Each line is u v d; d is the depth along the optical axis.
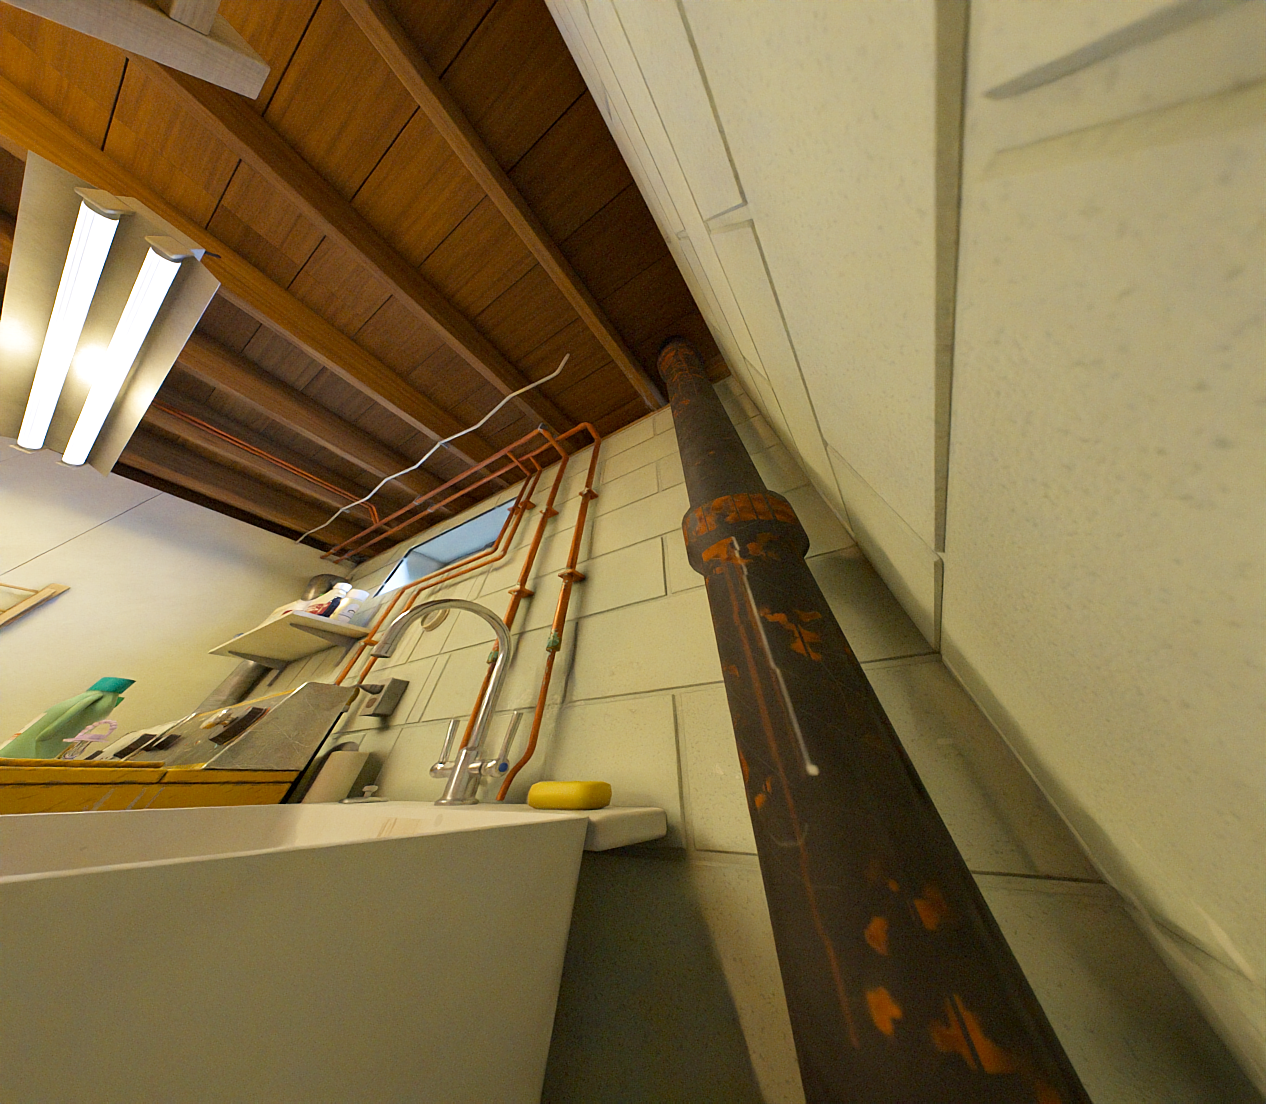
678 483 0.849
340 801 0.530
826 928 0.167
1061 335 0.068
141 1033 0.114
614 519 0.889
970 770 0.290
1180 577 0.071
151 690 1.359
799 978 0.168
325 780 0.602
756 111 0.132
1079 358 0.067
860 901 0.167
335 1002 0.148
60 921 0.111
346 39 0.743
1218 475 0.056
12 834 0.359
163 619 1.461
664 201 0.497
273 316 1.042
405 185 0.925
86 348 0.936
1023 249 0.066
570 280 0.965
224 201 0.948
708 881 0.327
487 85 0.794
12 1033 0.100
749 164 0.162
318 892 0.156
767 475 0.692
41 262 0.766
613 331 1.161
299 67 0.772
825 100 0.095
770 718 0.241
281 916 0.145
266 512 1.782
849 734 0.220
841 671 0.255
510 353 1.289
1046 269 0.064
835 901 0.171
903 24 0.065
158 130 0.844
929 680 0.344
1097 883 0.230
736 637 0.301
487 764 0.465
